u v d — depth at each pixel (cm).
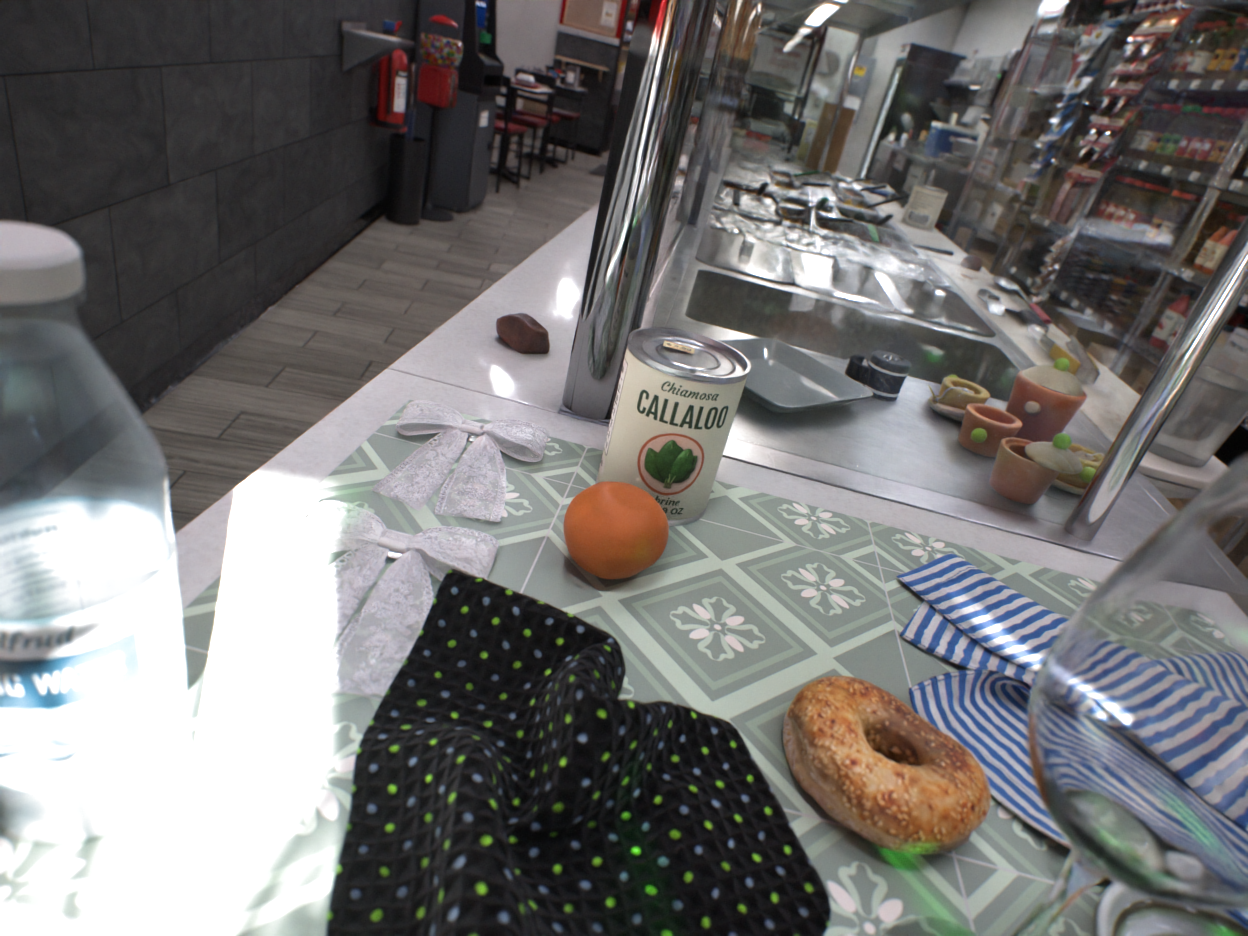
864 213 243.7
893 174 843.6
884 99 994.6
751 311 127.2
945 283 159.9
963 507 67.1
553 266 105.8
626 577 45.8
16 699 22.7
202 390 237.0
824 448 71.6
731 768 34.9
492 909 24.7
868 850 33.7
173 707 27.1
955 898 32.6
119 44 180.8
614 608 44.3
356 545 42.9
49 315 172.2
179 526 180.3
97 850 26.7
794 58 377.5
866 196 286.4
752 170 271.9
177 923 25.2
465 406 62.8
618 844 30.9
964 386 88.2
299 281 335.4
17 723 23.2
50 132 162.3
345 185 382.8
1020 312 144.3
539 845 30.0
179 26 205.6
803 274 135.1
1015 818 37.2
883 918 31.0
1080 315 383.2
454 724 34.3
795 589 50.1
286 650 36.0
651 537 44.6
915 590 52.6
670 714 34.3
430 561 43.9
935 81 922.3
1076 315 369.1
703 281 125.9
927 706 41.5
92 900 25.3
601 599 44.8
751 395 76.1
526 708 35.5
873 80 1023.7
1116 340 345.5
